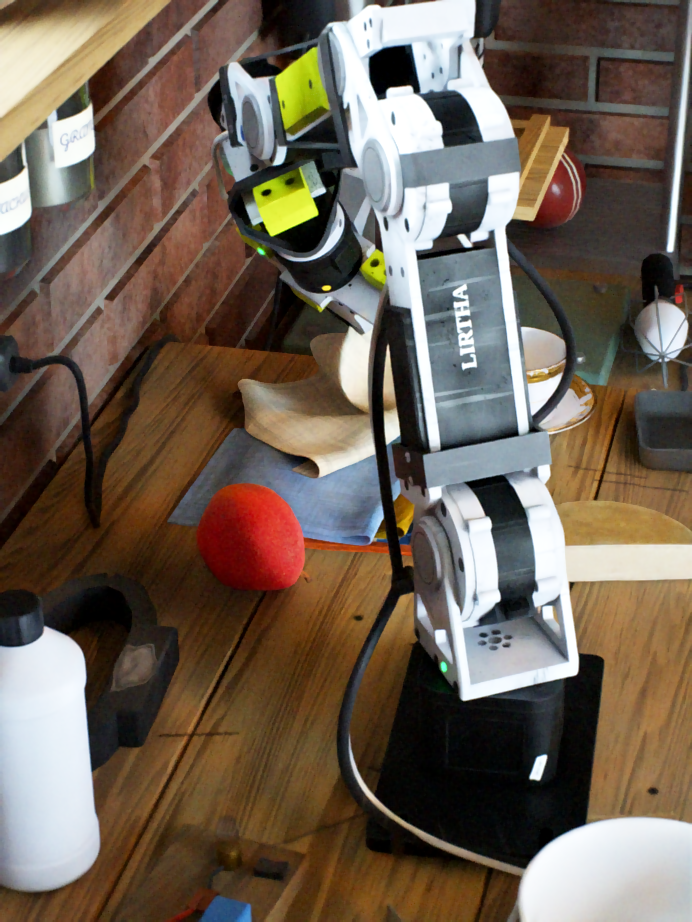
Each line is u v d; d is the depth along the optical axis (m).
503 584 1.227
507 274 1.237
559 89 2.750
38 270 1.569
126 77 1.712
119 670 1.357
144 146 1.780
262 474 1.603
